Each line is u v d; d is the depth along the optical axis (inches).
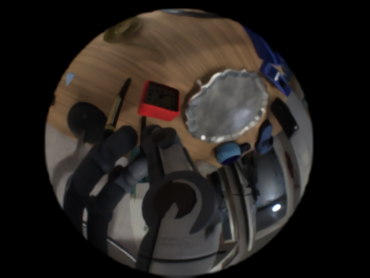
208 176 31.44
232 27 2.79
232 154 14.52
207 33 3.95
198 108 9.05
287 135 8.06
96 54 3.38
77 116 6.41
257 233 38.52
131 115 9.13
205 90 7.48
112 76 5.63
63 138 8.02
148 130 2.58
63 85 3.18
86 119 7.09
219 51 5.26
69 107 5.68
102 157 2.07
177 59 5.78
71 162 8.36
